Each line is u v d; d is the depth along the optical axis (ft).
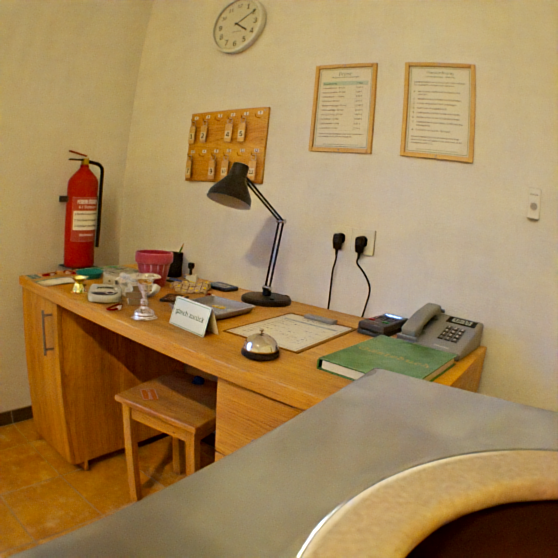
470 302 4.312
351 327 4.449
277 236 5.561
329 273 5.208
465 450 1.551
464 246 4.285
